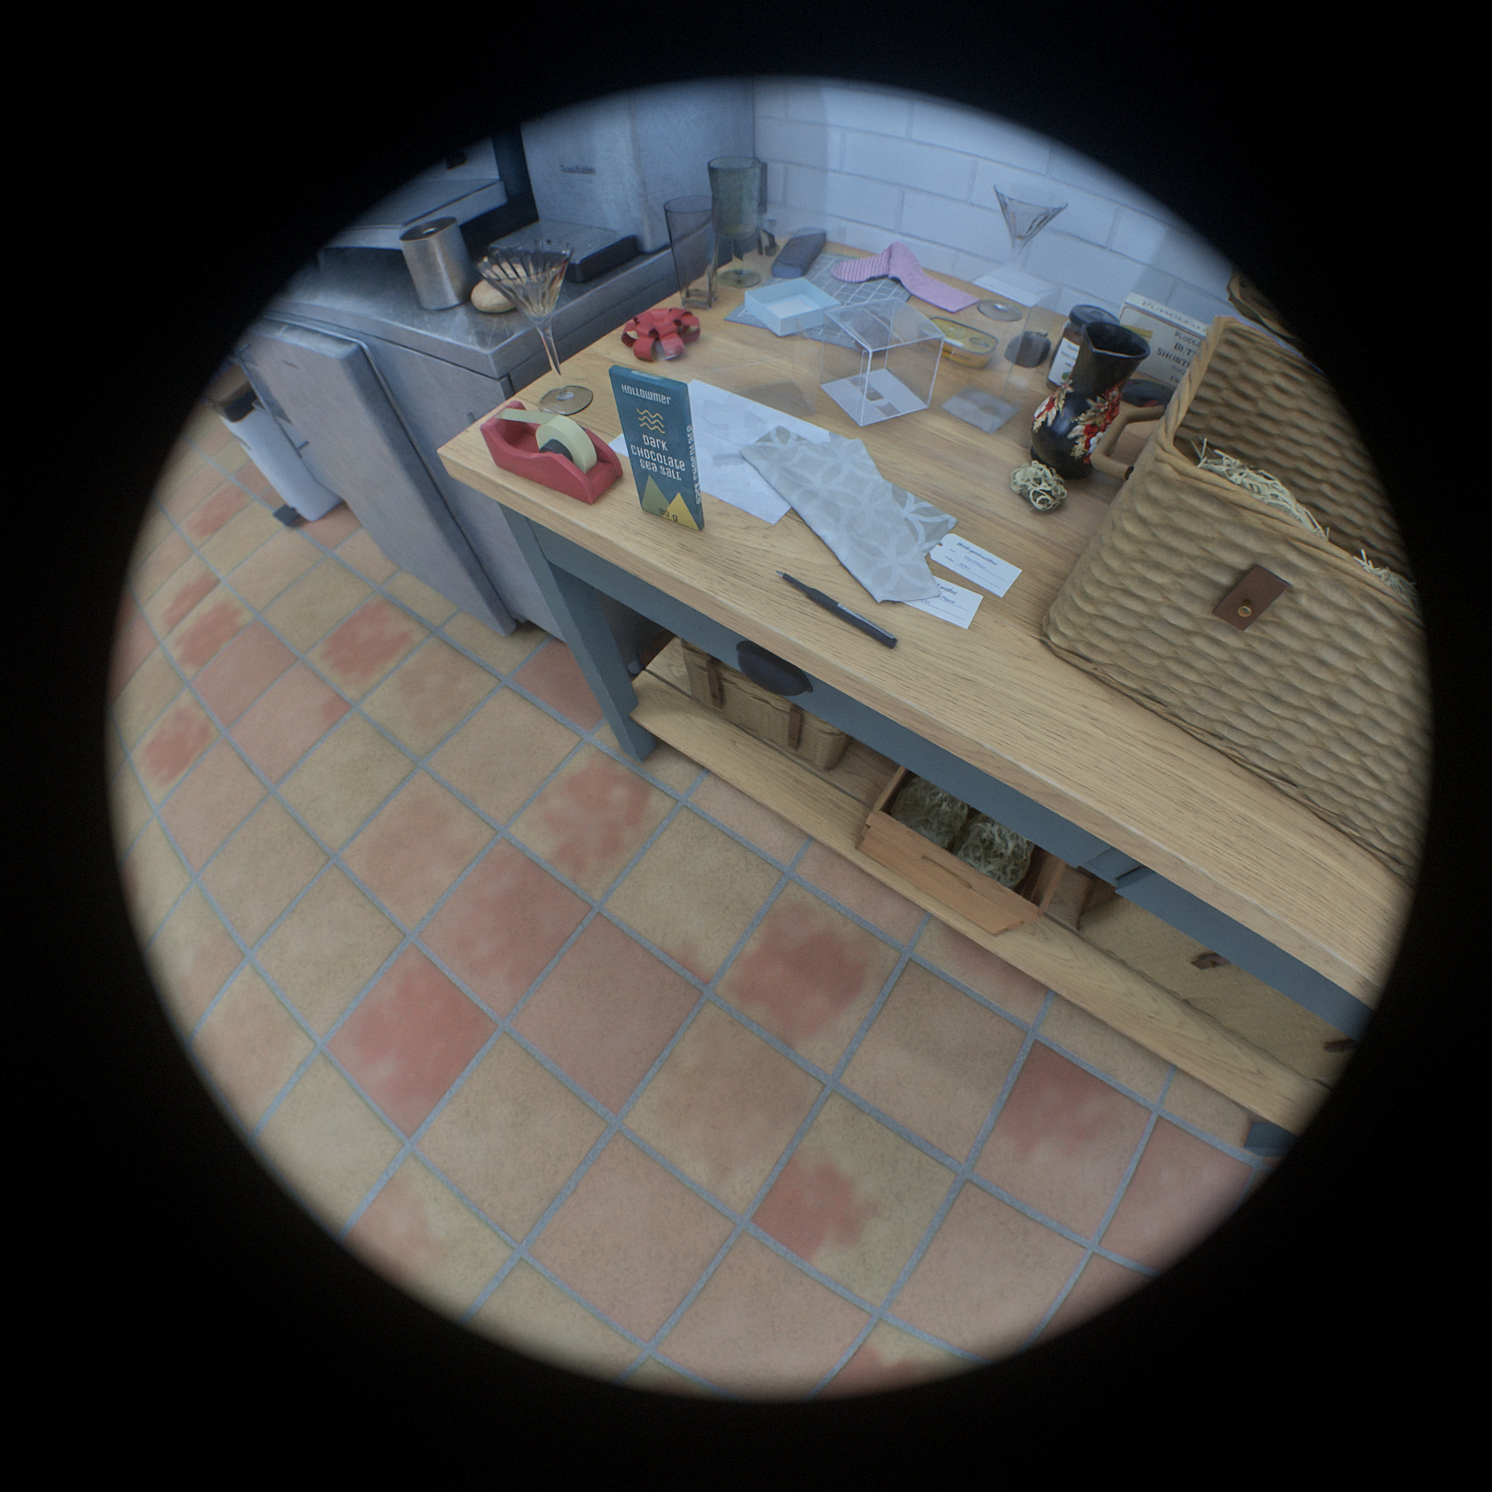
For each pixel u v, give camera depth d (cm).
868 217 86.5
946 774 60.3
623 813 135.1
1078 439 57.2
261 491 193.2
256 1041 109.4
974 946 121.2
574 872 128.7
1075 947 100.9
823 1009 115.8
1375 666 32.7
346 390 90.3
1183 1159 100.0
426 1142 102.8
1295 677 37.4
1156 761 46.5
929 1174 101.5
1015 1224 96.7
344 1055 109.6
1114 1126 104.1
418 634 159.6
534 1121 105.6
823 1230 97.3
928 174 75.9
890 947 121.3
